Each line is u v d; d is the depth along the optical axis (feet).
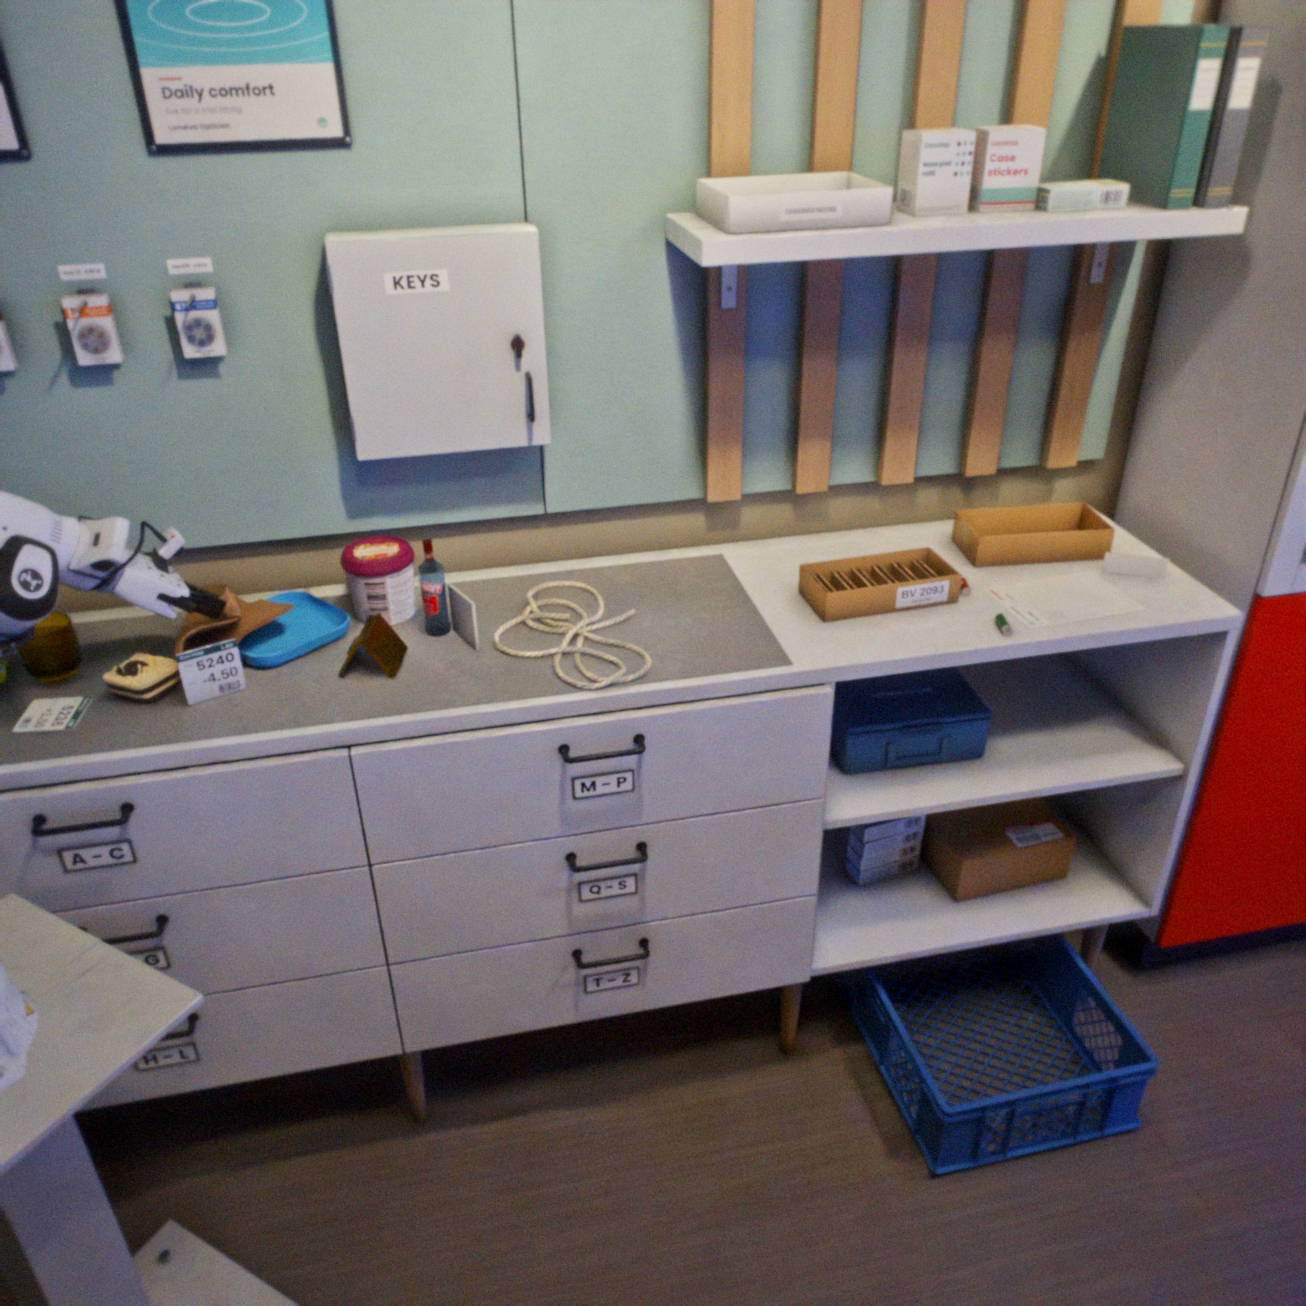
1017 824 7.106
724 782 5.622
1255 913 7.340
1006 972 7.692
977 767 6.420
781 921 6.190
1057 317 6.393
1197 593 6.079
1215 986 7.556
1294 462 5.681
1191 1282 5.838
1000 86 5.701
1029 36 5.536
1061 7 5.500
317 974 5.680
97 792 4.911
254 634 5.826
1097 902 6.962
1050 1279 5.863
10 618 4.603
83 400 5.518
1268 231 5.658
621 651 5.629
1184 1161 6.438
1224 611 5.900
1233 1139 6.555
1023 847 6.917
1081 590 6.127
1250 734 6.512
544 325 5.809
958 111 5.718
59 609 6.082
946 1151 6.314
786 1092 6.883
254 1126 6.734
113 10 4.779
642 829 5.660
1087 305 6.309
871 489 6.769
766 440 6.388
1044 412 6.676
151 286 5.332
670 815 5.653
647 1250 6.032
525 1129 6.687
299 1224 6.191
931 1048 7.151
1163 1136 6.580
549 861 5.635
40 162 4.993
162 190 5.146
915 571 6.209
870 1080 6.949
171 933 5.365
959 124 5.750
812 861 6.016
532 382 5.572
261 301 5.467
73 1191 4.284
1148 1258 5.952
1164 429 6.631
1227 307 6.003
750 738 5.520
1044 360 6.508
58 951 4.272
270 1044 5.845
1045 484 7.011
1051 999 7.382
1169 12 5.696
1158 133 5.414
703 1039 7.241
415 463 6.025
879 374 6.335
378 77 5.106
